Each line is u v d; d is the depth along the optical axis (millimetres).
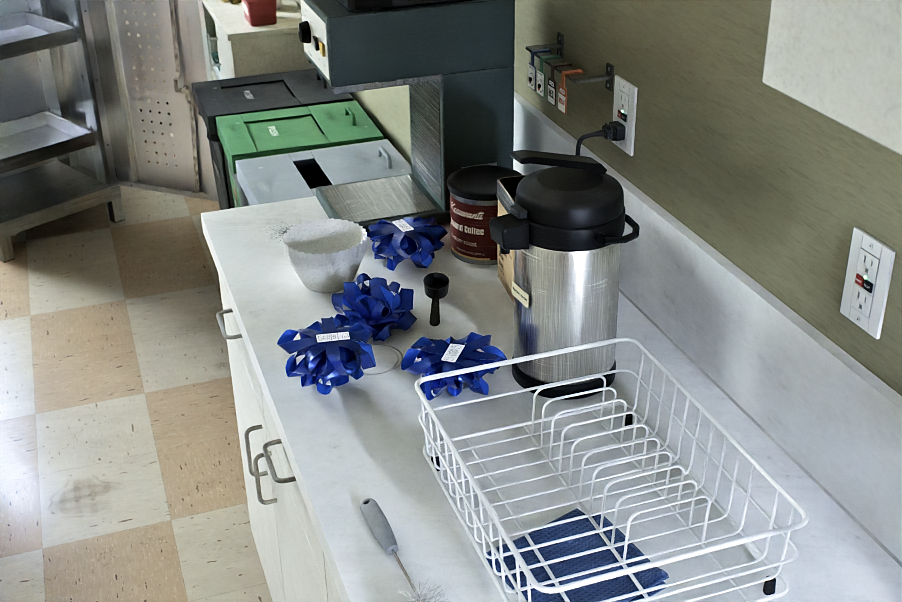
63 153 4197
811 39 864
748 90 1505
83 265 4091
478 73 2052
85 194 4275
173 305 3818
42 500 2920
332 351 1646
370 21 1942
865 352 1365
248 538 2777
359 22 1937
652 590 1276
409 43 1983
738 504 1438
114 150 4271
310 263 1898
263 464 2123
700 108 1628
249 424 2245
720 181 1610
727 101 1558
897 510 1326
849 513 1416
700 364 1716
